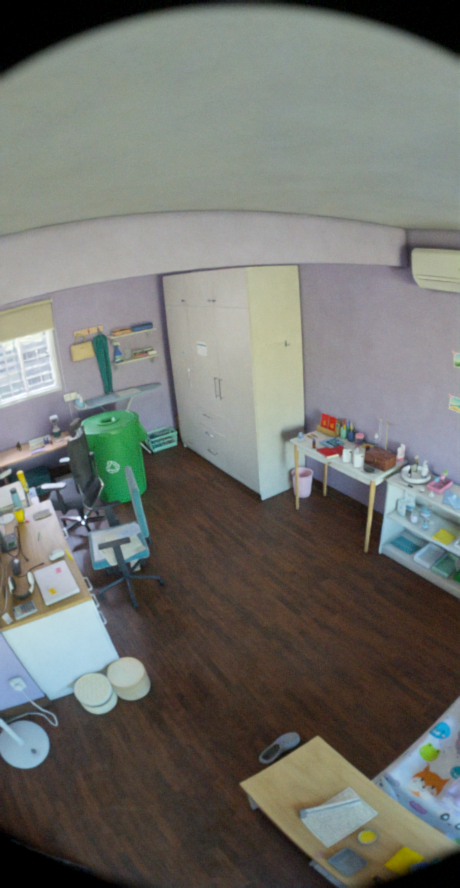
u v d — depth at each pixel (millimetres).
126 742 1874
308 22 235
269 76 396
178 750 1844
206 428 4860
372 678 2219
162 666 2443
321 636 2609
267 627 2735
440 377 2767
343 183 1194
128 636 2692
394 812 1031
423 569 2964
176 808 1475
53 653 2032
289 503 4203
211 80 402
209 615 2878
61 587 2099
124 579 3141
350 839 951
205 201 1486
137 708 2118
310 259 2157
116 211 1409
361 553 3380
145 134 609
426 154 732
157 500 4431
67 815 1327
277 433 4122
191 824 1381
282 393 3996
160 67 338
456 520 2939
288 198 1525
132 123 536
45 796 1416
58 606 1992
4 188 701
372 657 2376
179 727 1998
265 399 3902
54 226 1373
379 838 926
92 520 3881
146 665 2449
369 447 3414
